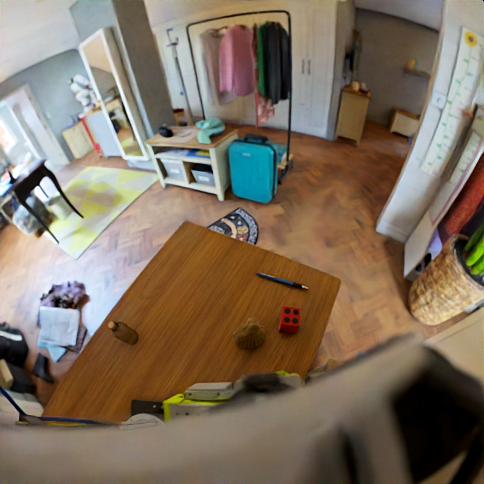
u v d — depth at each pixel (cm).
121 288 151.2
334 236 152.3
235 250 61.5
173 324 51.7
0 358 104.6
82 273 165.6
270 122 270.2
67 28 108.2
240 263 58.8
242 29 98.1
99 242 183.4
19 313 152.7
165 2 124.9
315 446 5.2
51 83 219.2
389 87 223.3
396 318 111.5
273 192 167.5
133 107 167.3
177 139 158.0
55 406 41.6
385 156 218.2
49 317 128.8
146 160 237.2
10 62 99.5
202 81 129.7
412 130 237.4
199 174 181.4
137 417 33.2
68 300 138.3
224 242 63.6
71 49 200.0
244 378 12.8
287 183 193.6
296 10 112.2
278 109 245.9
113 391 43.7
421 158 86.6
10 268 193.4
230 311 51.7
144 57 131.2
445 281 72.6
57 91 240.2
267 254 59.3
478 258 55.3
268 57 97.5
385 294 121.4
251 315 50.5
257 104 137.8
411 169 96.8
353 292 126.2
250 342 40.5
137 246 172.1
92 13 74.9
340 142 241.3
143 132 195.1
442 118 58.3
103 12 75.0
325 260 141.9
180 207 191.6
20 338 127.6
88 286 156.8
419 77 168.3
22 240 220.7
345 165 206.4
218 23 160.4
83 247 183.0
